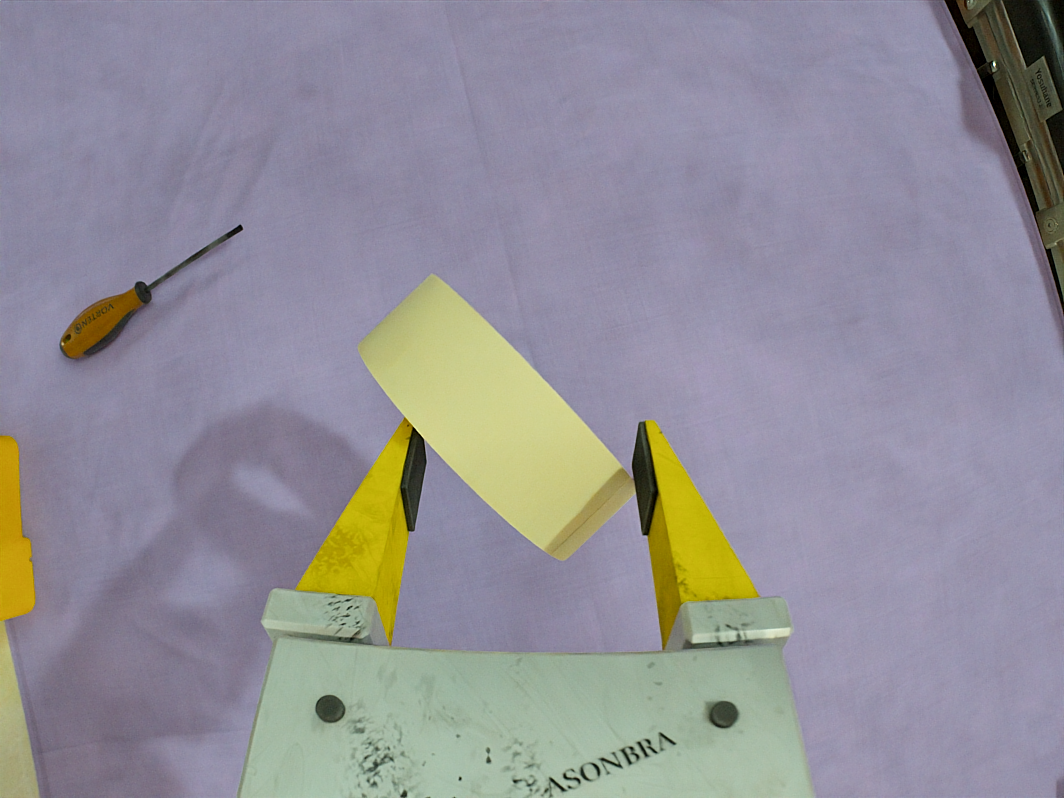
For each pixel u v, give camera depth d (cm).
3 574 37.7
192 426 42.2
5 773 39.0
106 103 44.1
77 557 40.8
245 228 43.6
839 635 42.8
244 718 40.4
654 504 18.6
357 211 44.0
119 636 40.4
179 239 43.3
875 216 45.8
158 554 41.2
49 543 40.7
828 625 42.9
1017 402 45.1
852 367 44.6
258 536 41.8
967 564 43.7
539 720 11.4
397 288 43.7
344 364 43.1
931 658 42.9
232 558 41.5
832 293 45.0
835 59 47.0
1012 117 59.4
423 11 45.7
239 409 42.5
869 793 41.7
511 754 10.8
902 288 45.3
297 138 44.4
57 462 41.4
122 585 40.8
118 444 41.8
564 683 12.1
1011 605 43.6
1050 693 43.0
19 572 39.1
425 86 45.1
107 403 42.0
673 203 45.0
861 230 45.6
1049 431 45.0
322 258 43.6
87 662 40.0
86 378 42.1
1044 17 52.7
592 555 42.7
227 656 40.8
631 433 43.5
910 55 47.6
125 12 44.9
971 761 42.2
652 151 45.3
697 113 45.8
